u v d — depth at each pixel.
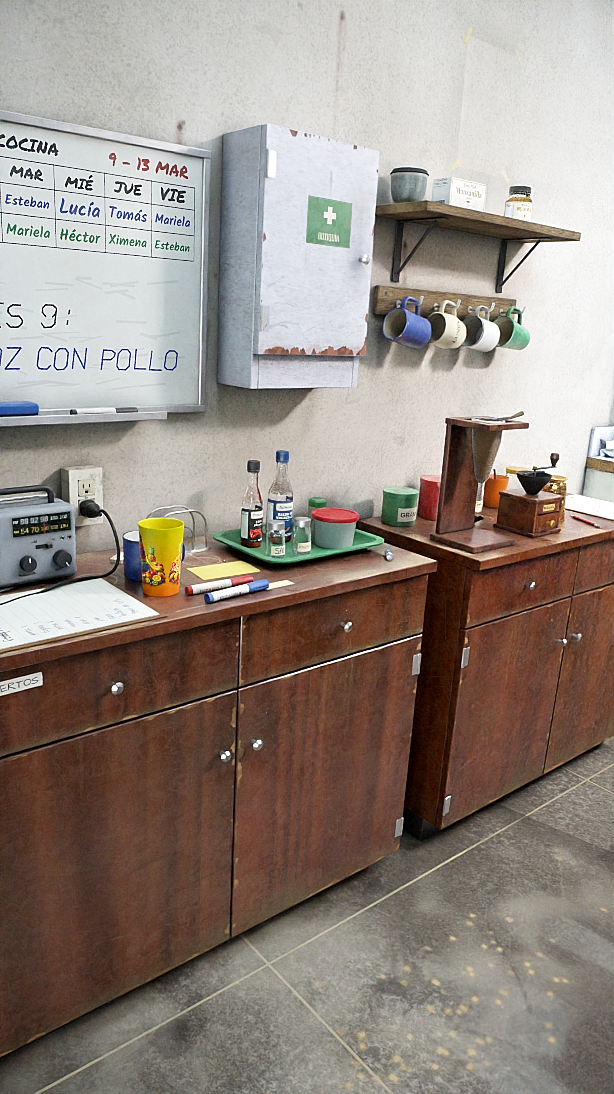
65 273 1.431
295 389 1.850
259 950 1.668
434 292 2.032
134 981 1.462
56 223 1.398
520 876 1.940
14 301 1.387
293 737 1.567
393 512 2.019
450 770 1.948
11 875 1.235
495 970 1.646
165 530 1.340
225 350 1.663
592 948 1.718
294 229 1.556
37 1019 1.340
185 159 1.520
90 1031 1.451
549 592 2.030
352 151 1.596
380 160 1.836
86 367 1.503
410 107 1.852
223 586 1.427
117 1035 1.447
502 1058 1.441
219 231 1.620
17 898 1.253
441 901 1.842
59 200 1.391
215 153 1.569
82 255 1.443
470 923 1.776
